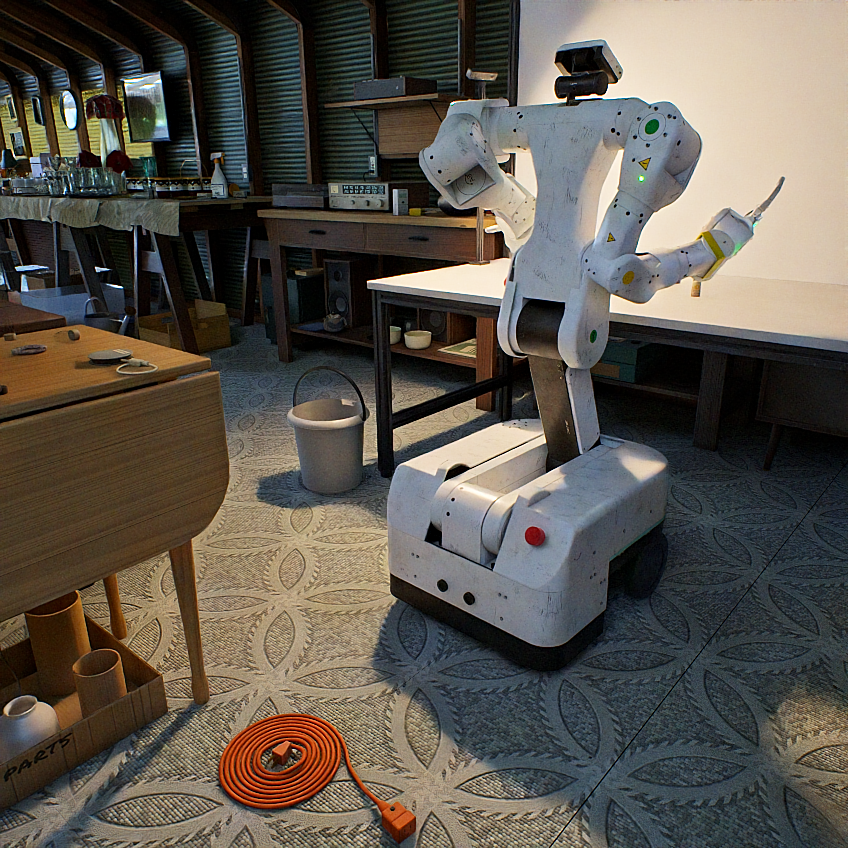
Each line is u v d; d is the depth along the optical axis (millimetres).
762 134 2258
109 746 1420
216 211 4511
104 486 1170
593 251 1542
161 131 5493
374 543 2181
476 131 1480
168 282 4211
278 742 1420
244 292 5106
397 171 4237
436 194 4095
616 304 1958
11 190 5555
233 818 1262
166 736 1447
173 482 1267
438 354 3555
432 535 1753
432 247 3294
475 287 2265
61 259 5088
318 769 1353
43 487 1095
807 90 2149
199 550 2154
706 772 1344
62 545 1137
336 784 1329
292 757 1391
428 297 2272
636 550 1720
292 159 4792
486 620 1609
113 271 5956
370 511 2385
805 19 2106
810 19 2099
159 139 5516
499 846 1204
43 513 1103
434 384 3770
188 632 1471
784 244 2299
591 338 1633
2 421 1100
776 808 1267
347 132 4409
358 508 2407
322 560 2090
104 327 4369
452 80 3829
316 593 1928
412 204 3645
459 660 1659
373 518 2337
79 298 5439
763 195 2302
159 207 4155
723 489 2511
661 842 1207
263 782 1327
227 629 1782
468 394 2925
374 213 3524
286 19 4464
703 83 2332
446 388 3699
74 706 1526
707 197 2416
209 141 5317
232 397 3600
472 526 1587
